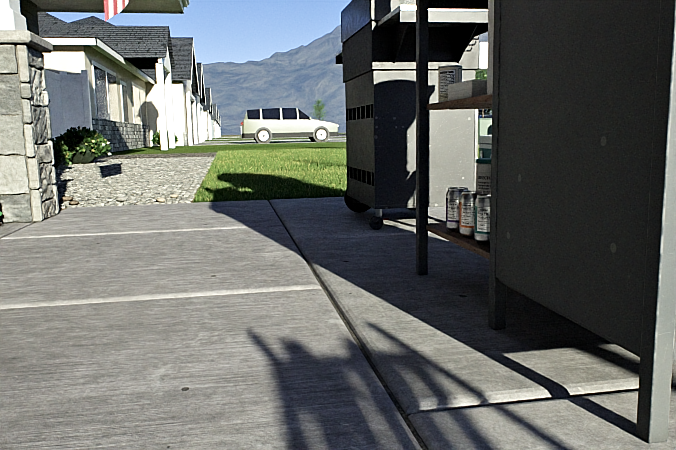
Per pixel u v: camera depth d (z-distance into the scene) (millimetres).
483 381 1057
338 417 935
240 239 2540
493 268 1309
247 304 1566
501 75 1233
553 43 1034
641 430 850
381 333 1319
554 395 1014
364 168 2818
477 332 1313
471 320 1396
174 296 1681
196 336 1325
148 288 1753
